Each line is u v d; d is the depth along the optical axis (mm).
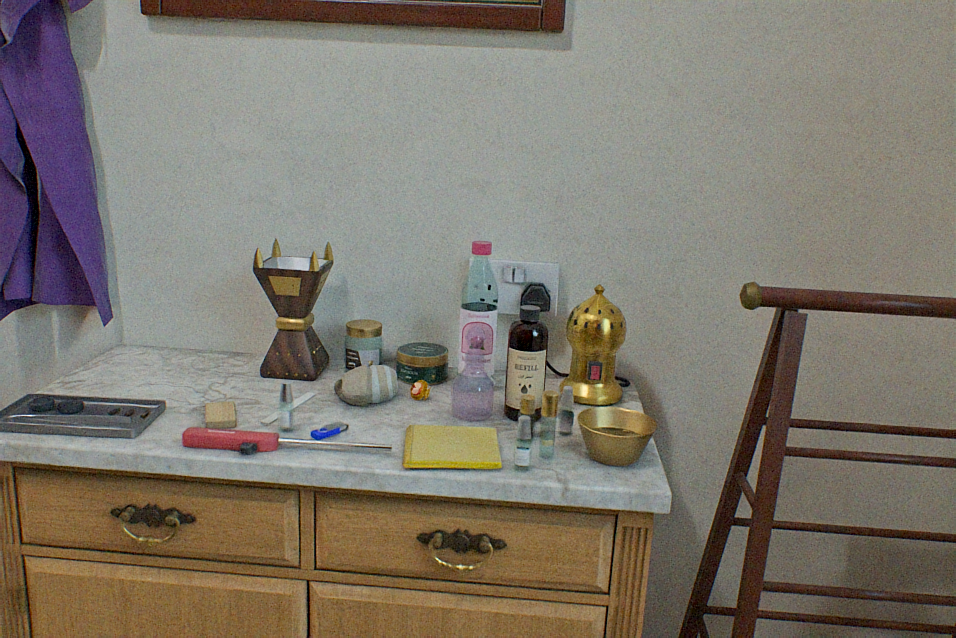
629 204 1331
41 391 1215
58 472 1071
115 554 1094
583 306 1257
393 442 1095
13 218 1341
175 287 1428
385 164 1346
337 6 1268
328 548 1059
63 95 1296
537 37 1279
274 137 1350
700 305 1363
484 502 1033
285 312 1307
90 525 1078
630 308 1373
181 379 1292
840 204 1305
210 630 1104
